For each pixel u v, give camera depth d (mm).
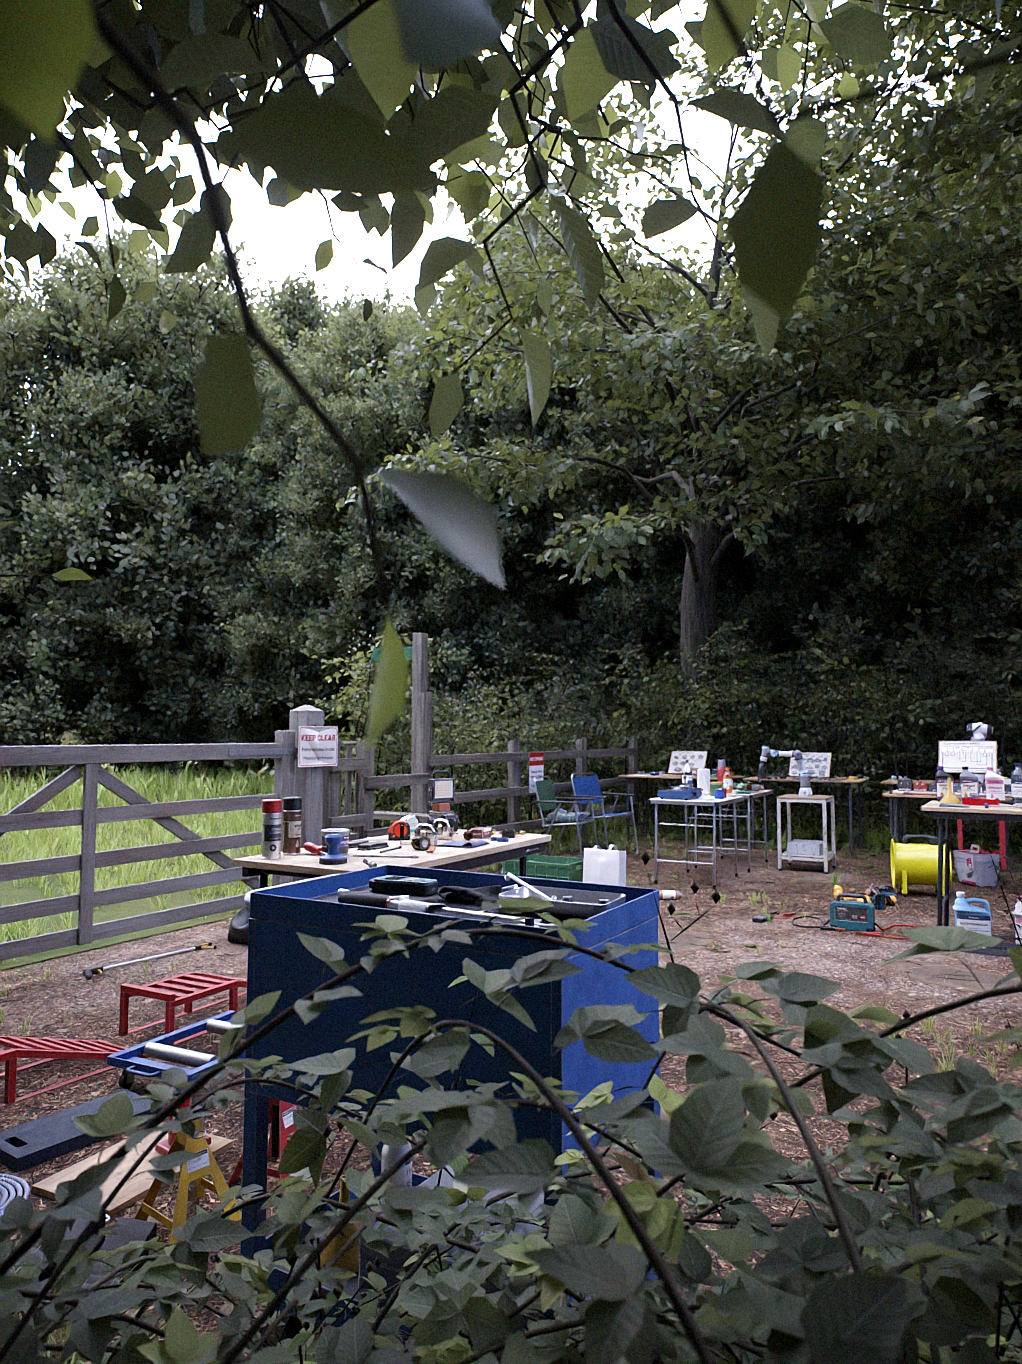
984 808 5217
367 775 6899
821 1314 370
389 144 218
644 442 14520
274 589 20484
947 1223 614
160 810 5290
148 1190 2301
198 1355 513
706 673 12305
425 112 644
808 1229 626
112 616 19848
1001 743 10684
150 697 22460
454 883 2146
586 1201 976
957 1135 500
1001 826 8257
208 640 19513
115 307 674
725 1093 461
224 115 3648
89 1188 518
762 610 14861
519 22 2816
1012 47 818
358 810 6867
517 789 8813
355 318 17604
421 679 8013
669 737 12308
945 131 8468
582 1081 1545
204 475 20371
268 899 1827
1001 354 11243
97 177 2796
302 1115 828
